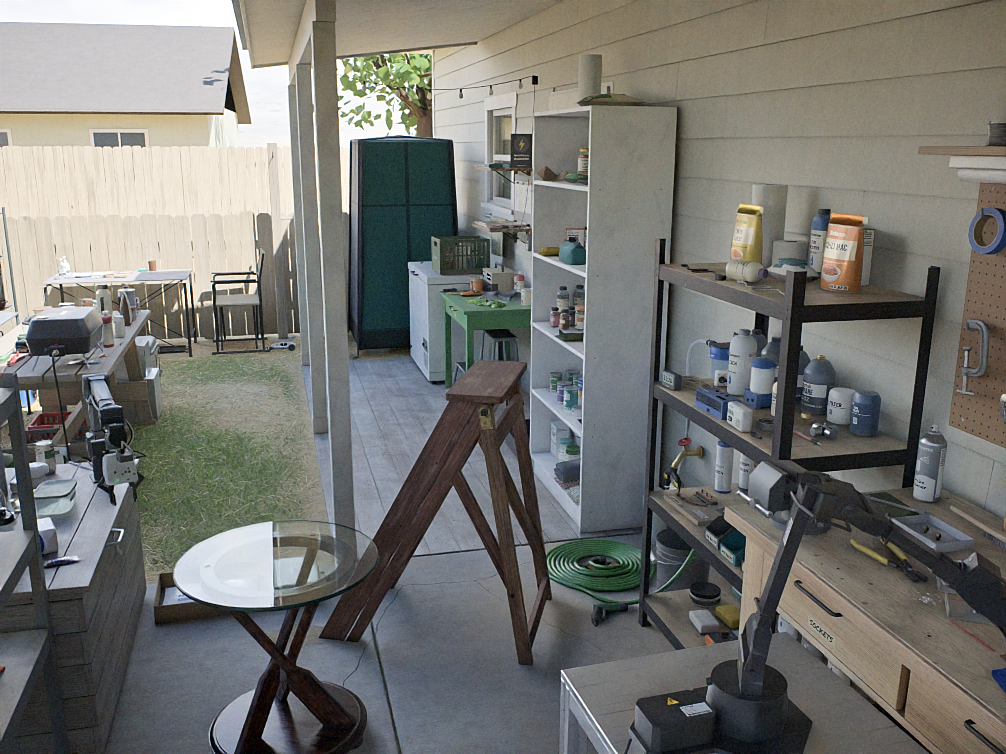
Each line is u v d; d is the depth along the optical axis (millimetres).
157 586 3700
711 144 3796
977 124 2359
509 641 3444
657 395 3283
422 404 6582
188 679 3186
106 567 2962
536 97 6169
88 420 4659
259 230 8618
